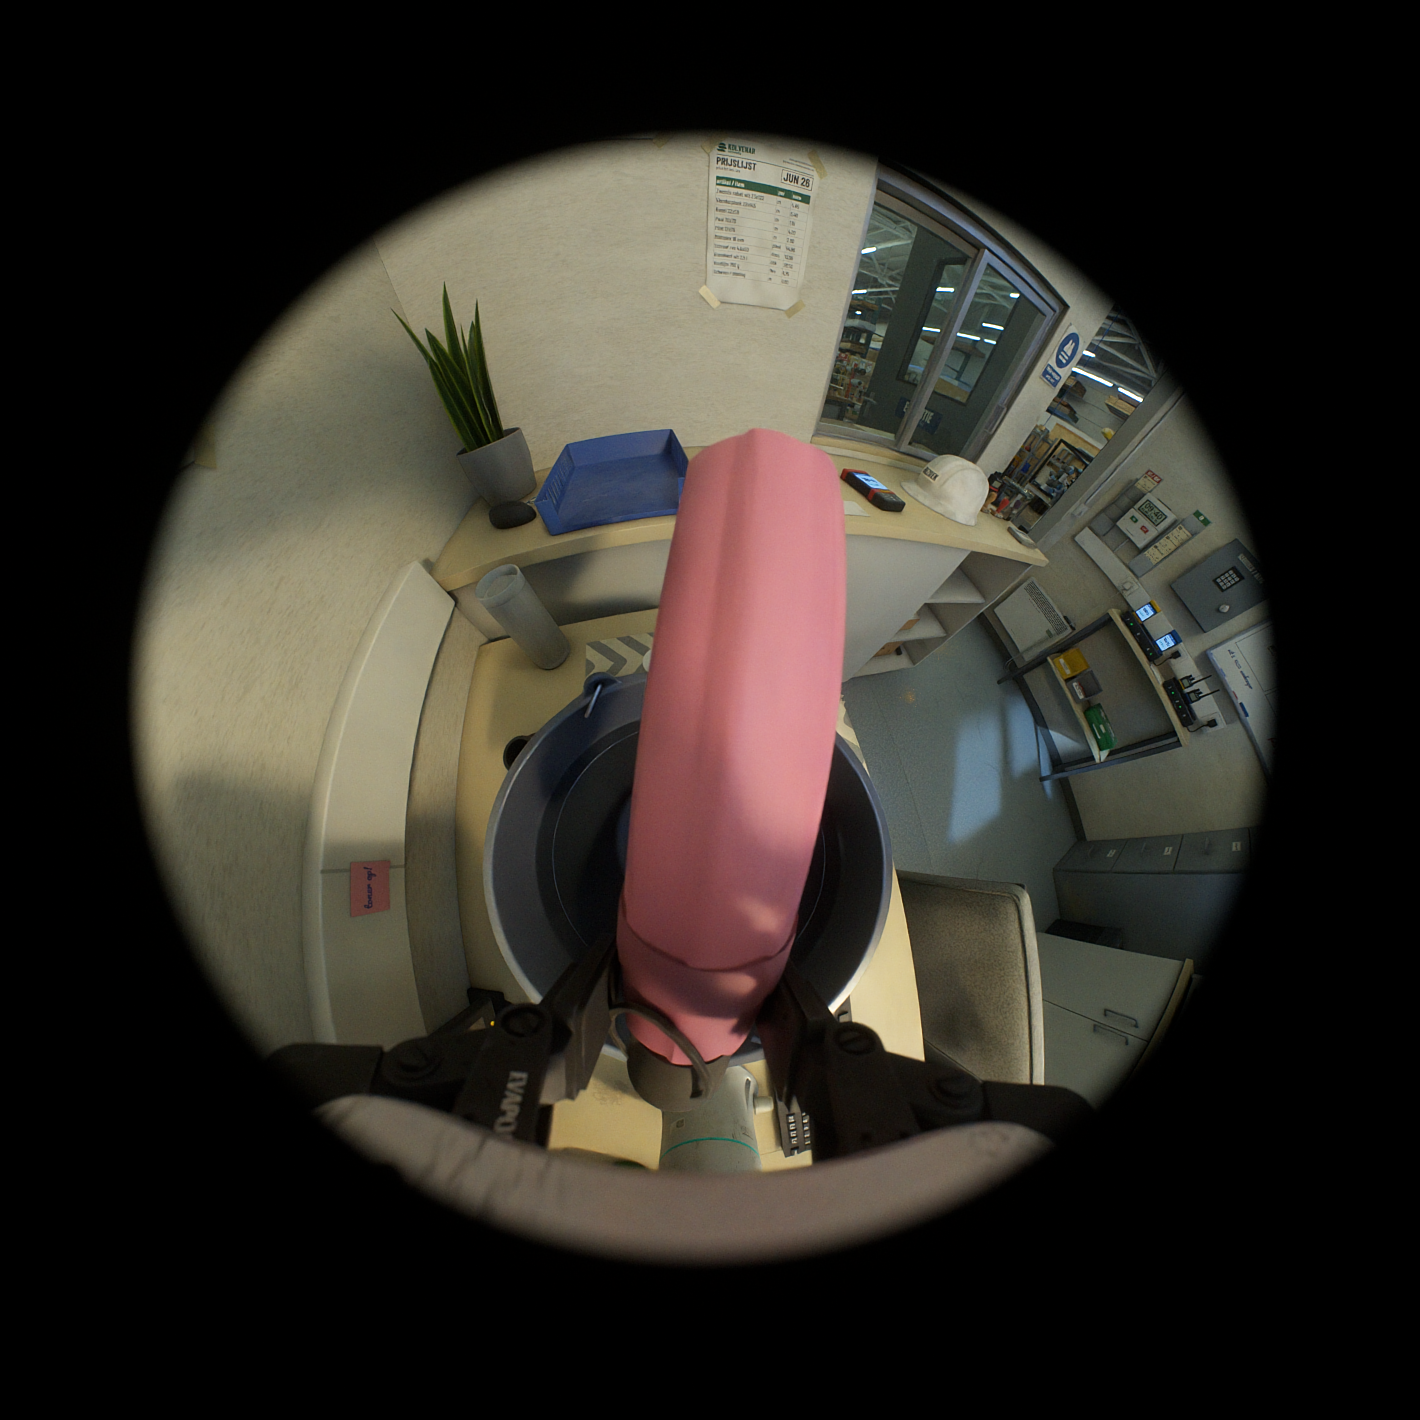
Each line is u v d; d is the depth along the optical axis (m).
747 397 0.452
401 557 0.284
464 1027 0.100
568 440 0.475
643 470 0.468
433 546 0.355
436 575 0.342
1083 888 0.611
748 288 0.225
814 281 0.202
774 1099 0.180
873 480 0.466
